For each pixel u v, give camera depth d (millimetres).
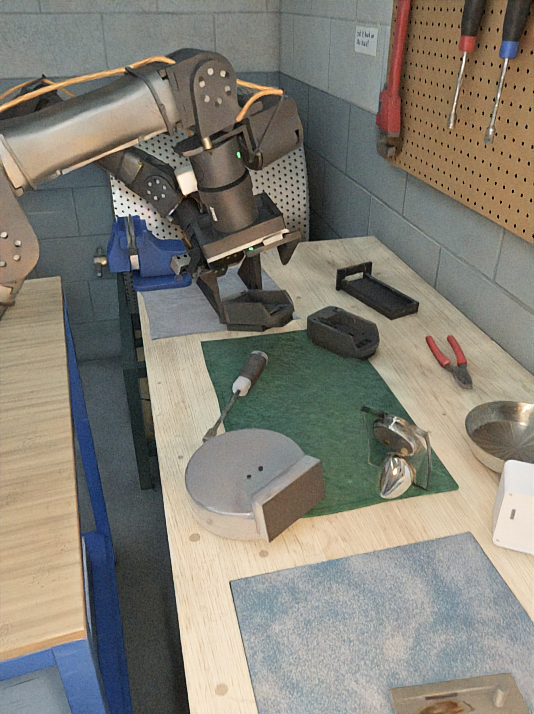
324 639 609
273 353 1091
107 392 2564
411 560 694
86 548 1559
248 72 2327
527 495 664
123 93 552
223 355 1085
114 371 2706
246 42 2272
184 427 912
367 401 962
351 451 858
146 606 1672
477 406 888
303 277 1393
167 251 1338
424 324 1195
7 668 593
